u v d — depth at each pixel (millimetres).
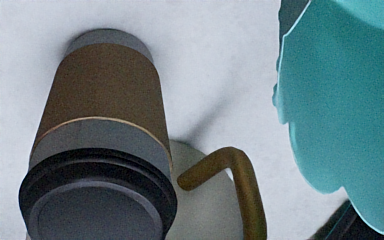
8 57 501
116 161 411
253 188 441
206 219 510
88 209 420
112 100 438
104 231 429
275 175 559
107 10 482
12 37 492
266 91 518
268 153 548
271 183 563
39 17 484
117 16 484
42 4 479
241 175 449
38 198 414
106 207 419
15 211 577
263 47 498
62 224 426
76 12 482
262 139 540
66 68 467
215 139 540
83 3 479
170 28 490
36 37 492
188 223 500
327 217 583
